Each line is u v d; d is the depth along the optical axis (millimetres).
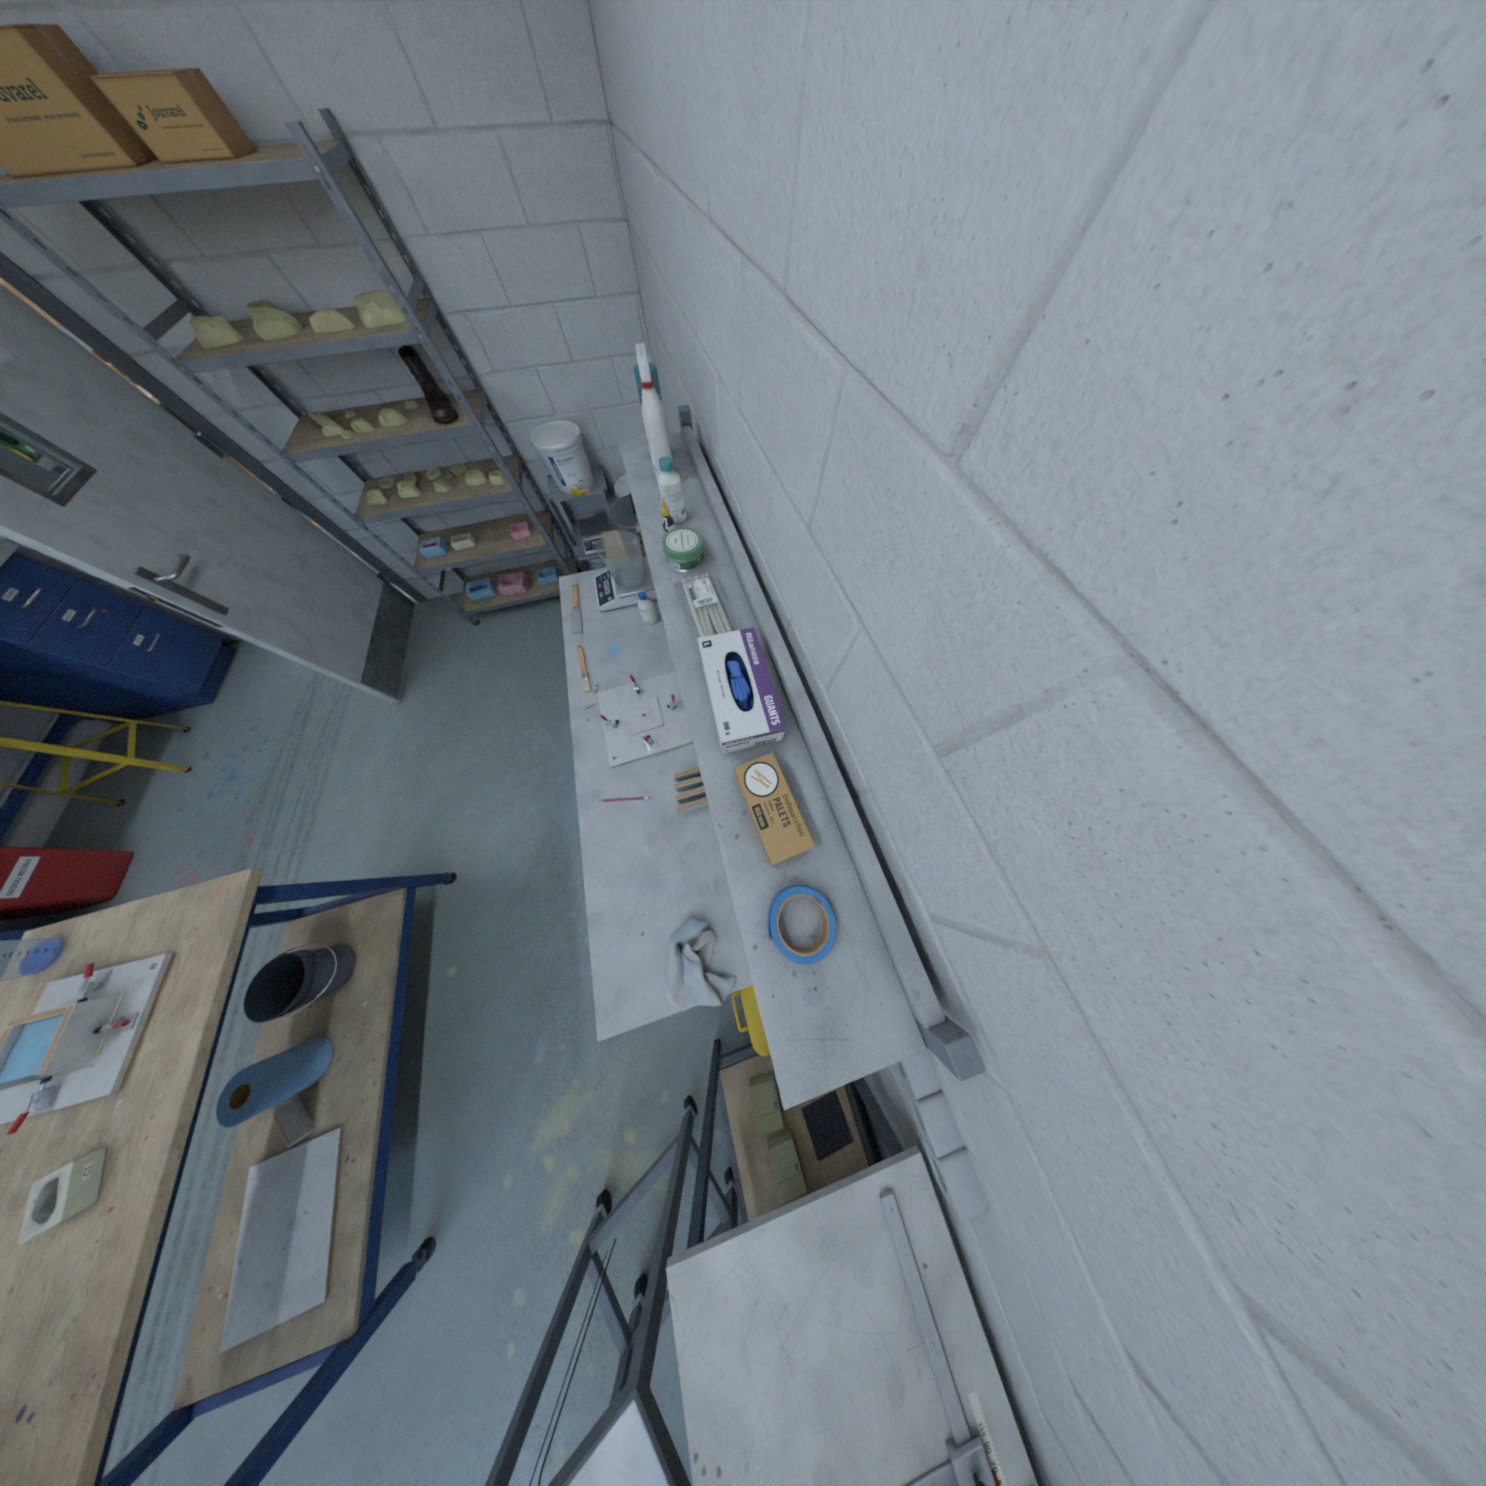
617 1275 1195
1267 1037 166
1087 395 169
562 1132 1350
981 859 335
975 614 267
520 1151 1328
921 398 263
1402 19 86
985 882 338
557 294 1458
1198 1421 256
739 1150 1200
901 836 483
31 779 1794
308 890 1144
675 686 1184
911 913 516
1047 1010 302
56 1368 622
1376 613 113
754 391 573
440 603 2552
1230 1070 184
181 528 1372
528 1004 1524
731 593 784
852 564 421
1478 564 96
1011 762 271
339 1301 1001
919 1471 554
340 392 1529
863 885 520
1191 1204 222
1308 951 146
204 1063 823
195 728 2121
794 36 285
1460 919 112
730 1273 645
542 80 1064
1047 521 201
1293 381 116
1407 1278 141
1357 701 120
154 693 2003
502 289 1405
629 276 1470
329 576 1937
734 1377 595
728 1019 1498
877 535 359
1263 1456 216
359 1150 1135
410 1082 1415
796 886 504
